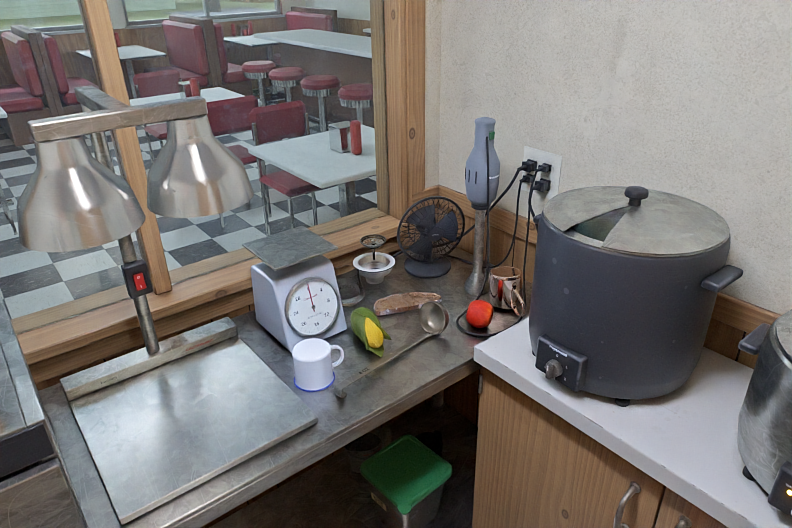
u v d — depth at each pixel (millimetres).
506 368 1187
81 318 1287
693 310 978
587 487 1140
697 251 928
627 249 934
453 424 1954
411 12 1486
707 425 1026
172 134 881
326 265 1331
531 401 1194
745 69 1027
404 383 1206
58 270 3546
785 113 998
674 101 1142
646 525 1048
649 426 1027
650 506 1027
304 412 1102
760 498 887
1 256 3734
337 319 1361
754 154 1057
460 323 1401
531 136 1447
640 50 1165
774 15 968
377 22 1550
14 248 3838
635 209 1029
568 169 1389
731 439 996
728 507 875
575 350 1050
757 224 1089
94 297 1368
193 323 1410
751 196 1082
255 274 1320
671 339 992
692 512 959
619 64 1208
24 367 854
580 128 1329
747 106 1042
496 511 1421
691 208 1047
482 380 1305
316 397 1173
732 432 1010
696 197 1165
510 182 1456
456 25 1532
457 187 1723
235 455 1009
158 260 1341
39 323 1272
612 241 952
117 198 818
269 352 1312
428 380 1213
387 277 1612
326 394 1180
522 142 1476
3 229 4122
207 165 884
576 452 1135
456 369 1257
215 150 901
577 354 1045
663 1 1101
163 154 891
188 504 946
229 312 1476
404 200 1714
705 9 1048
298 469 1056
